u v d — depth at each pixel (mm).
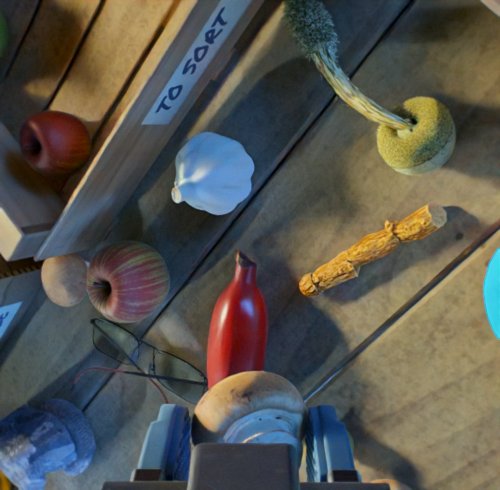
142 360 549
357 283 426
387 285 415
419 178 390
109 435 590
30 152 497
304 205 436
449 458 414
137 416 565
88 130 522
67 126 492
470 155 372
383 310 419
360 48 395
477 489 407
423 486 428
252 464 178
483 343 388
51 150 484
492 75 357
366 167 407
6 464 578
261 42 431
